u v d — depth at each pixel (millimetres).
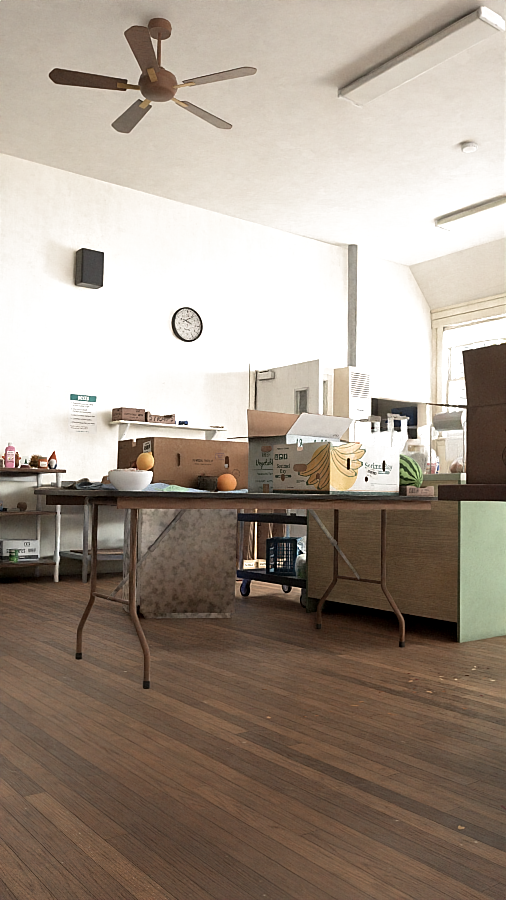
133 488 2907
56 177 6917
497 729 2434
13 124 6093
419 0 4478
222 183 7219
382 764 2102
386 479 3669
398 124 6006
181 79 5399
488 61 5099
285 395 7772
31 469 6150
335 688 2938
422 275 9664
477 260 8999
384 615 4783
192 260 7767
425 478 4131
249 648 3686
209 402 7838
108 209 7220
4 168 6631
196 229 7808
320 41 4914
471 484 2075
